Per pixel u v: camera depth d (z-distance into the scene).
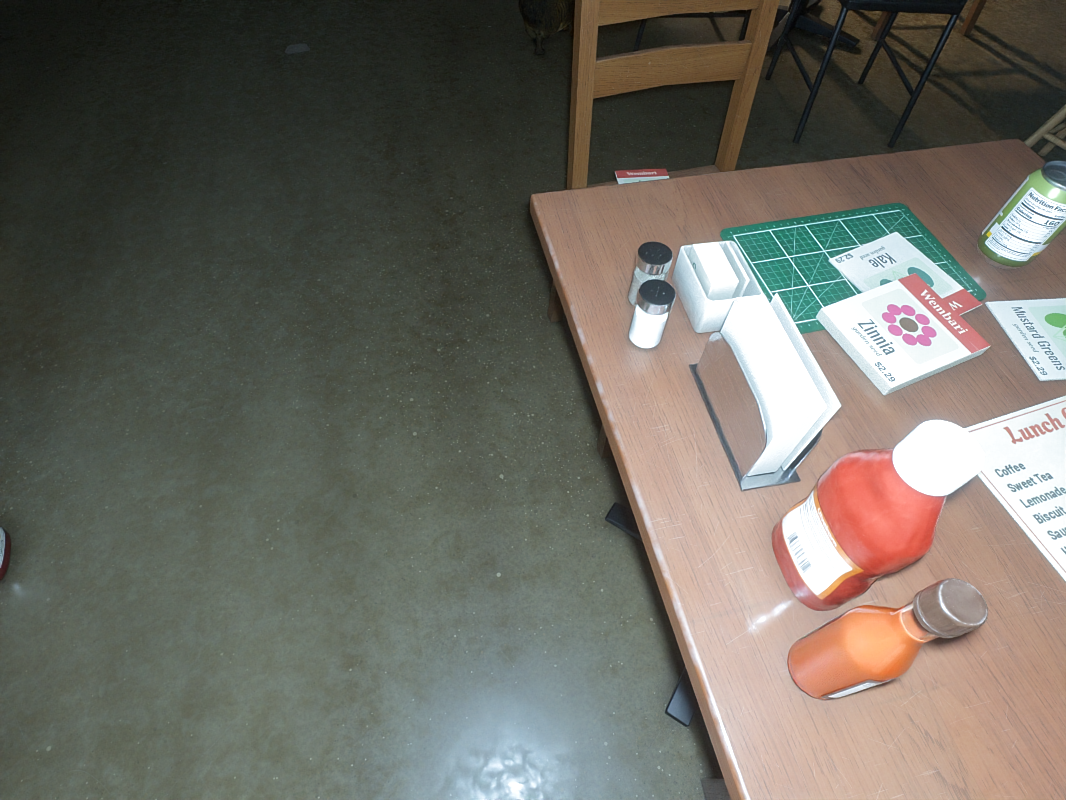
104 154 2.017
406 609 1.219
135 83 2.264
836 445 0.590
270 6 2.642
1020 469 0.579
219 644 1.170
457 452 1.425
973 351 0.637
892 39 2.665
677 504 0.549
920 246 0.755
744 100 1.212
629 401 0.611
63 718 1.091
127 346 1.569
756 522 0.541
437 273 1.756
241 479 1.367
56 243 1.772
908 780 0.433
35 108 2.152
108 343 1.572
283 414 1.468
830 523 0.433
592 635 1.203
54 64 2.319
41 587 1.219
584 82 1.091
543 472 1.403
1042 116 2.349
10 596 1.207
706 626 0.489
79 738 1.074
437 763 1.071
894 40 2.661
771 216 0.783
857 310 0.665
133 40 2.440
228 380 1.519
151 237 1.800
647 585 1.263
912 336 0.647
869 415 0.611
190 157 2.023
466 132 2.158
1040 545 0.536
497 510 1.346
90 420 1.441
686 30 2.647
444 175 2.015
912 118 2.309
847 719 0.454
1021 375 0.647
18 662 1.140
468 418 1.480
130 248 1.771
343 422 1.461
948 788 0.431
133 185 1.932
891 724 0.453
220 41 2.459
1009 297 0.714
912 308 0.667
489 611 1.222
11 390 1.481
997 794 0.430
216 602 1.214
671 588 0.506
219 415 1.460
